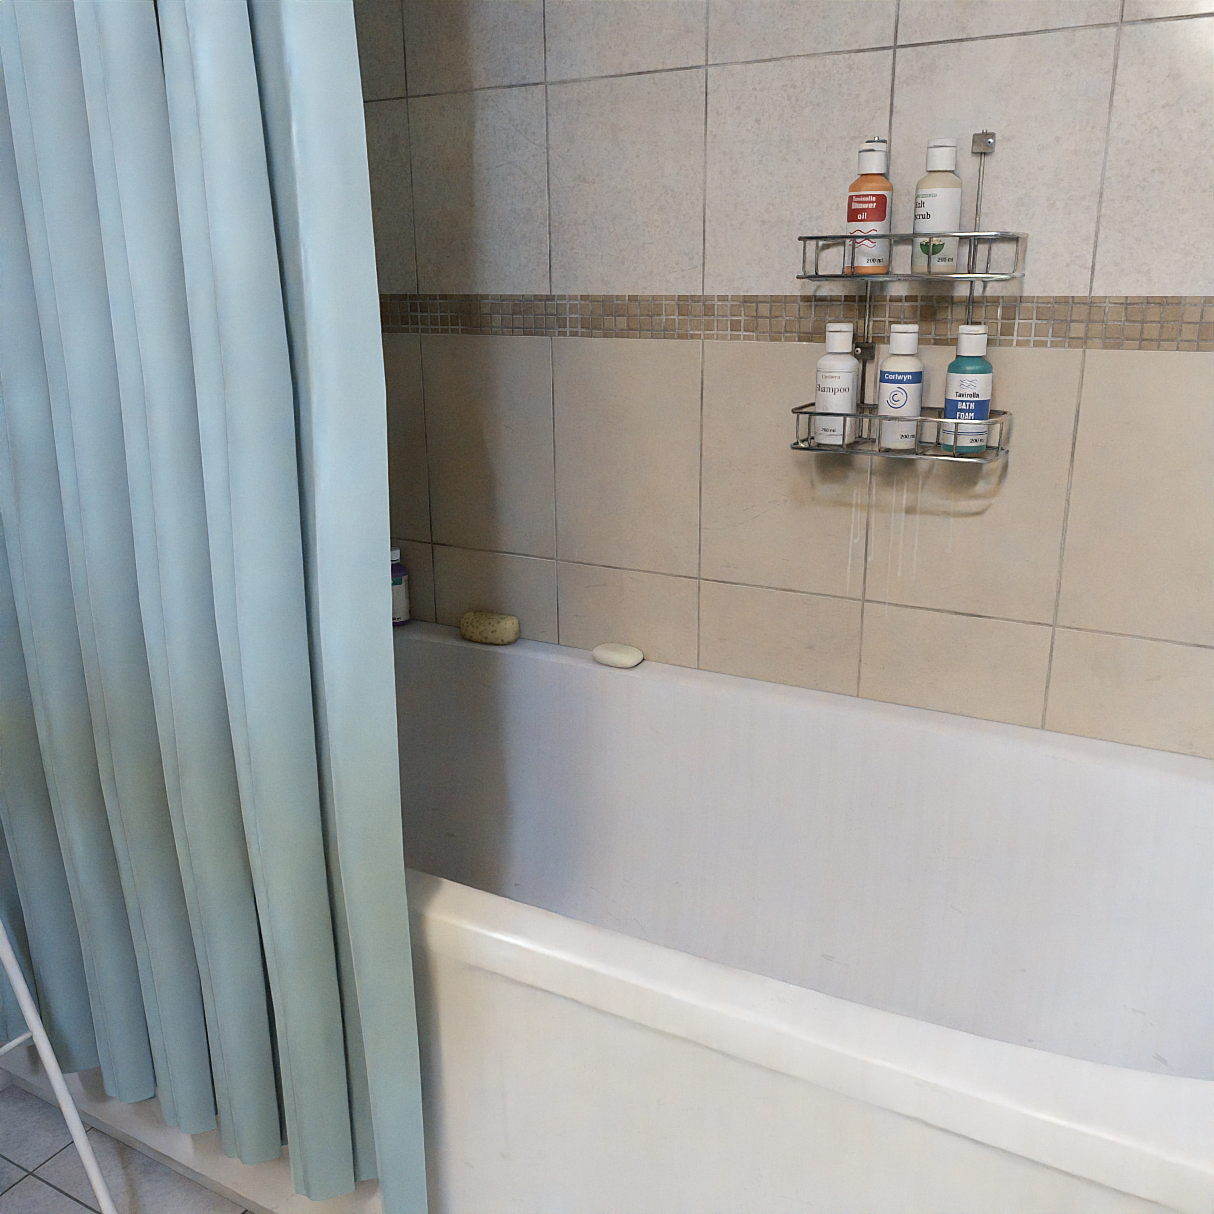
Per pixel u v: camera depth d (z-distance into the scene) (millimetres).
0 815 1306
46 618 1126
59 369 1025
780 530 1587
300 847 1043
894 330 1364
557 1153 1077
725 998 935
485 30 1615
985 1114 825
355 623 923
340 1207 1275
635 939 1020
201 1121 1237
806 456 1541
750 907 1660
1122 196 1277
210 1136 1371
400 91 1711
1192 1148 771
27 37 928
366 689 942
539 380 1720
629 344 1629
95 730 1123
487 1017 1077
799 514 1567
